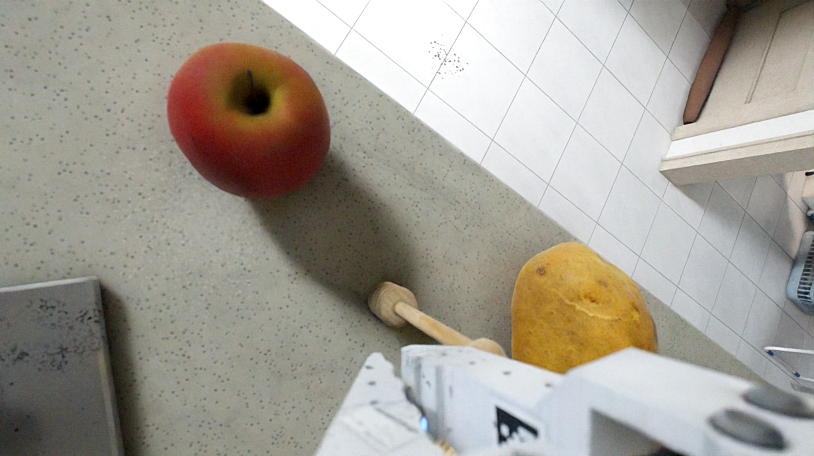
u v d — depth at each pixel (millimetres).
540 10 1377
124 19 157
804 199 2099
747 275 1893
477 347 102
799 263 2039
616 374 51
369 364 89
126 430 158
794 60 1467
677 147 1624
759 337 1935
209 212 170
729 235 1833
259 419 178
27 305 139
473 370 79
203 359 169
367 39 1122
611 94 1519
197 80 119
